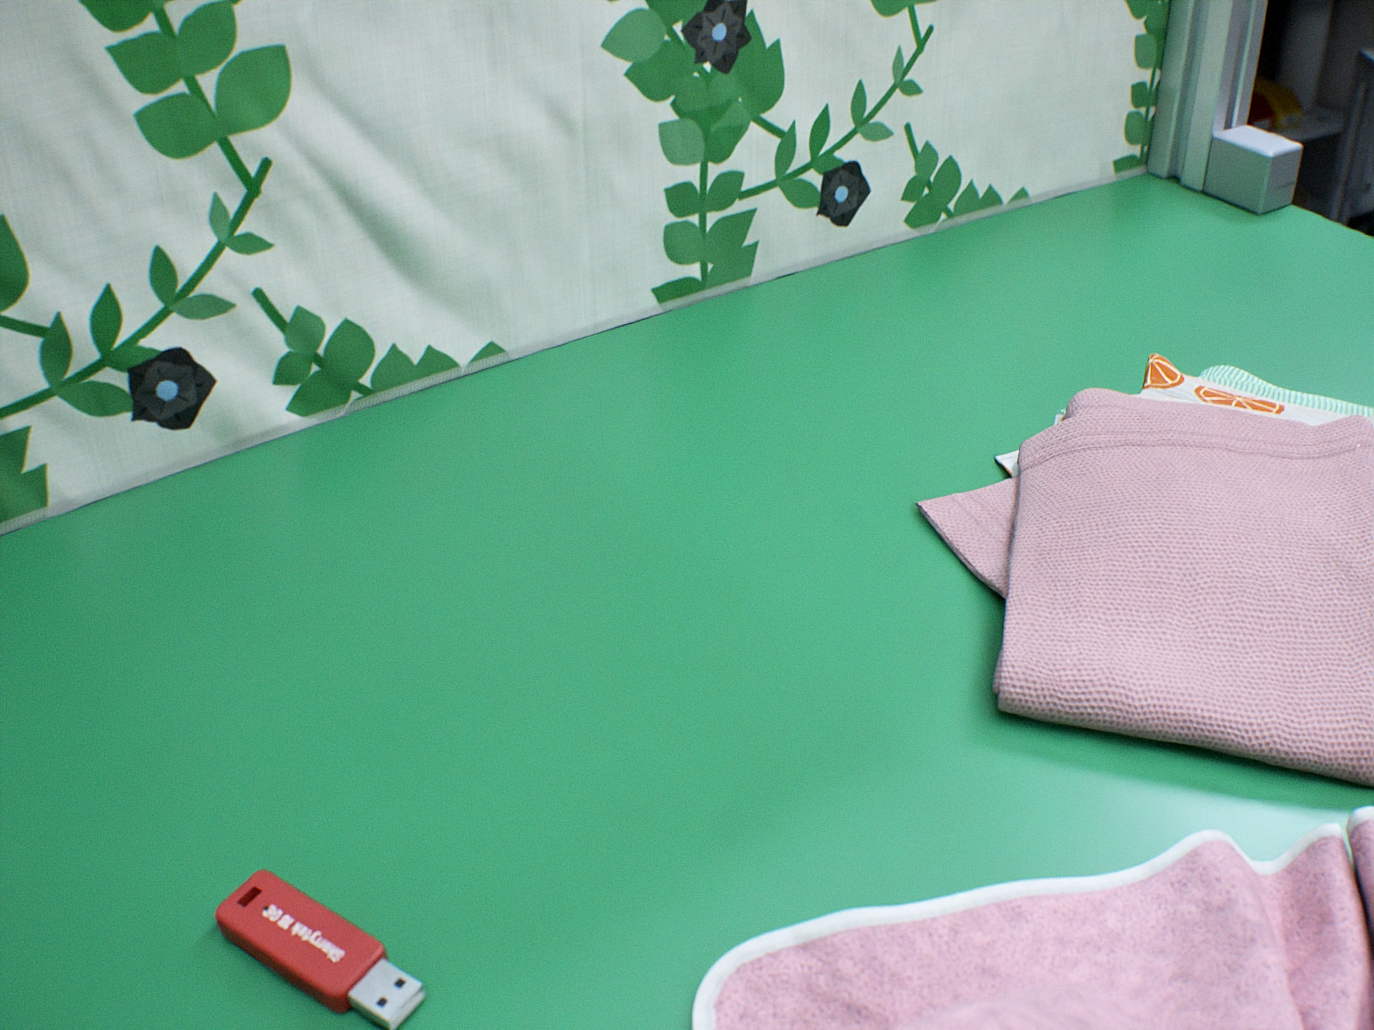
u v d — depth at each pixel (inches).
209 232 16.13
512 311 19.67
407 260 18.14
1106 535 14.48
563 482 17.18
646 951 10.97
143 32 14.35
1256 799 12.28
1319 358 20.29
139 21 14.25
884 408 18.78
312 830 12.09
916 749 13.01
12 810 12.15
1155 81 26.48
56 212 14.75
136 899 11.29
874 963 10.40
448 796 12.49
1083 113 25.53
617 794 12.53
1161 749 12.92
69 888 11.35
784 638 14.50
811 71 20.84
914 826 12.15
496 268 19.12
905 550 15.87
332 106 16.32
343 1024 10.27
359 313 18.09
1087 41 24.55
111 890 11.36
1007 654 13.34
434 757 12.94
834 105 21.50
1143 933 10.82
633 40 18.57
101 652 14.24
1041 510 15.43
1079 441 16.30
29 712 13.37
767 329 20.93
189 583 15.35
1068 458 16.10
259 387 17.67
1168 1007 9.85
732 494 16.92
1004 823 12.15
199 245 16.13
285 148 16.21
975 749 13.00
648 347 20.41
